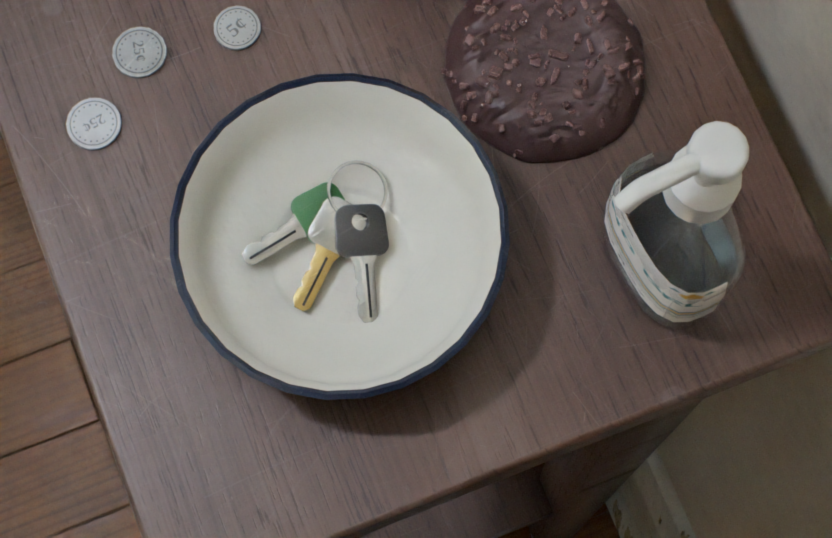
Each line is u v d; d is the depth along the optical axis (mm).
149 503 679
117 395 692
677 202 614
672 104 733
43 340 1522
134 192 718
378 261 703
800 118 810
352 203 710
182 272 664
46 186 718
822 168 806
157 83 733
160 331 700
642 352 700
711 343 702
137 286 706
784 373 978
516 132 715
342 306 697
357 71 735
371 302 694
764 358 700
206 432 688
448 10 745
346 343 688
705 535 1319
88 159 722
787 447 1025
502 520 1280
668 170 582
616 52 721
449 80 729
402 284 700
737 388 1083
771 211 719
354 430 689
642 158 671
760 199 720
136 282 706
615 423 692
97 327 700
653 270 659
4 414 1502
